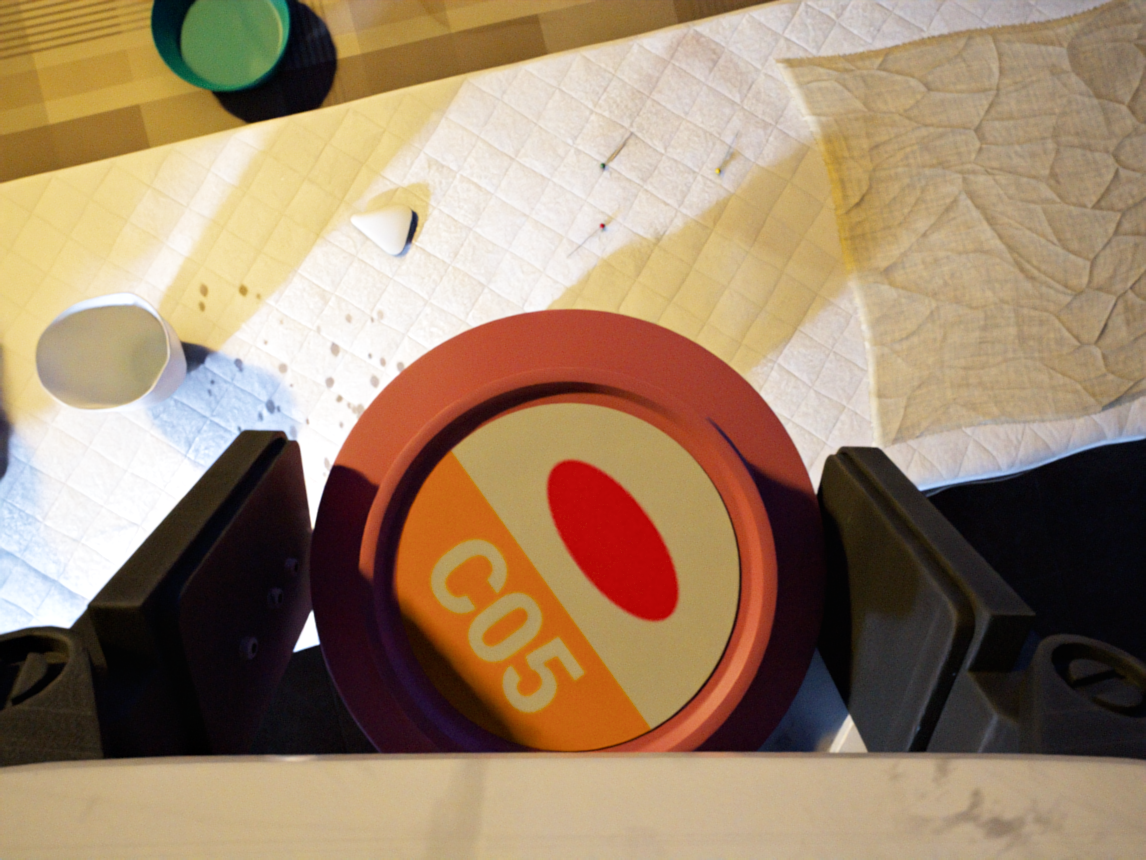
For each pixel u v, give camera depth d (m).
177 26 0.497
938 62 0.506
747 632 0.088
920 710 0.078
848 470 0.098
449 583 0.089
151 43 0.509
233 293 0.486
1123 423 0.509
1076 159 0.509
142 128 0.507
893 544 0.085
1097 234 0.509
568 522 0.090
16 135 0.505
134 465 0.484
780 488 0.104
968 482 0.545
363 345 0.489
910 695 0.080
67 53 0.507
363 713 0.100
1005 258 0.506
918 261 0.503
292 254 0.488
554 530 0.090
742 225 0.501
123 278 0.485
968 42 0.507
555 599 0.089
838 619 0.099
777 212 0.503
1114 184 0.510
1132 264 0.509
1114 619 1.420
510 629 0.088
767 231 0.502
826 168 0.505
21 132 0.505
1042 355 0.506
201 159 0.487
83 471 0.482
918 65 0.506
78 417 0.482
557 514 0.090
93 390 0.454
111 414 0.483
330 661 0.101
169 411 0.485
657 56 0.503
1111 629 1.420
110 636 0.065
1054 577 1.417
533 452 0.091
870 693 0.089
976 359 0.504
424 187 0.495
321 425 0.487
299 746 1.356
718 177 0.501
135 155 0.486
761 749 1.377
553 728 0.087
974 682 0.072
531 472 0.090
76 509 0.481
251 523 0.083
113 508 0.482
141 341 0.477
